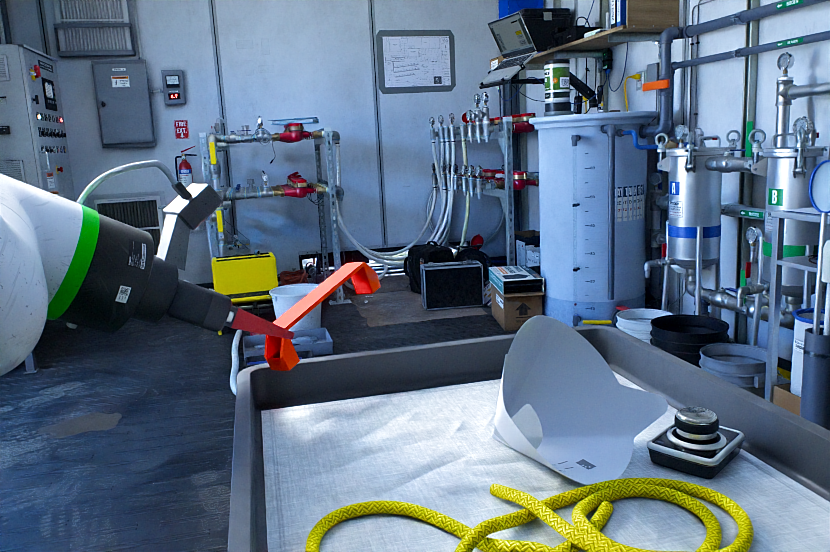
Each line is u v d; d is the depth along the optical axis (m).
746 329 3.262
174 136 5.269
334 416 0.726
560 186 3.607
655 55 3.779
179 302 0.631
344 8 5.400
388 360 0.795
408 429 0.683
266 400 0.769
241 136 4.501
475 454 0.621
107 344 4.010
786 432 0.562
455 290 4.397
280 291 4.055
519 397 0.650
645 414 0.618
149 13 5.084
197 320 0.628
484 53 5.720
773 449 0.578
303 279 4.978
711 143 3.389
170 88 5.140
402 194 5.761
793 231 2.423
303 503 0.551
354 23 5.436
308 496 0.562
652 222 3.703
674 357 0.724
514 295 3.779
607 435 0.621
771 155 2.435
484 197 5.934
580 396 0.639
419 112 5.677
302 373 0.774
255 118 5.384
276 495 0.566
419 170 5.760
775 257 2.240
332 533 0.506
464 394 0.769
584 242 3.585
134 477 2.329
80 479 2.334
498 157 5.902
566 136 3.532
